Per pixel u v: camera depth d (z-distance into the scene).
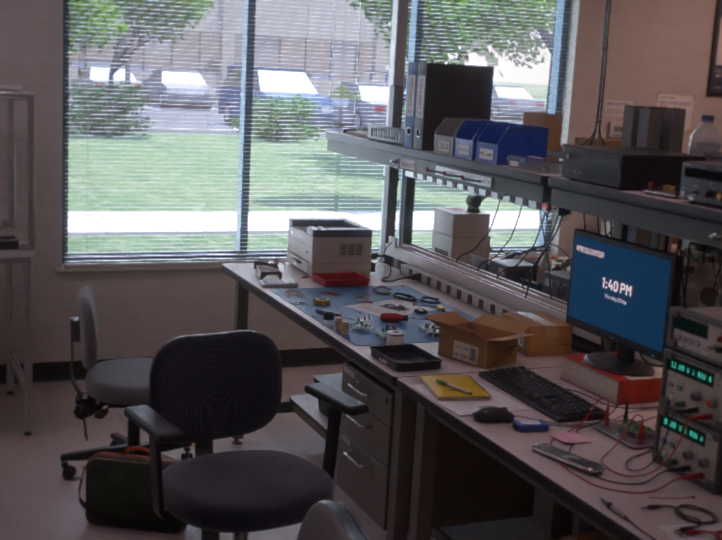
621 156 2.957
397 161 4.270
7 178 5.505
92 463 3.998
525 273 4.628
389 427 3.391
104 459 3.988
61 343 5.766
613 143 3.835
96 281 5.775
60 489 4.356
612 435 2.774
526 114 4.333
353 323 3.791
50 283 5.685
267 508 2.835
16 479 4.433
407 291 4.474
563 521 3.632
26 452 4.735
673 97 6.973
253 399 3.196
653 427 2.887
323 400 3.121
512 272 4.602
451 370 3.333
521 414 2.937
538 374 3.233
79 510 4.166
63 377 5.800
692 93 7.025
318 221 4.926
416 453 3.222
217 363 3.133
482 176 3.656
